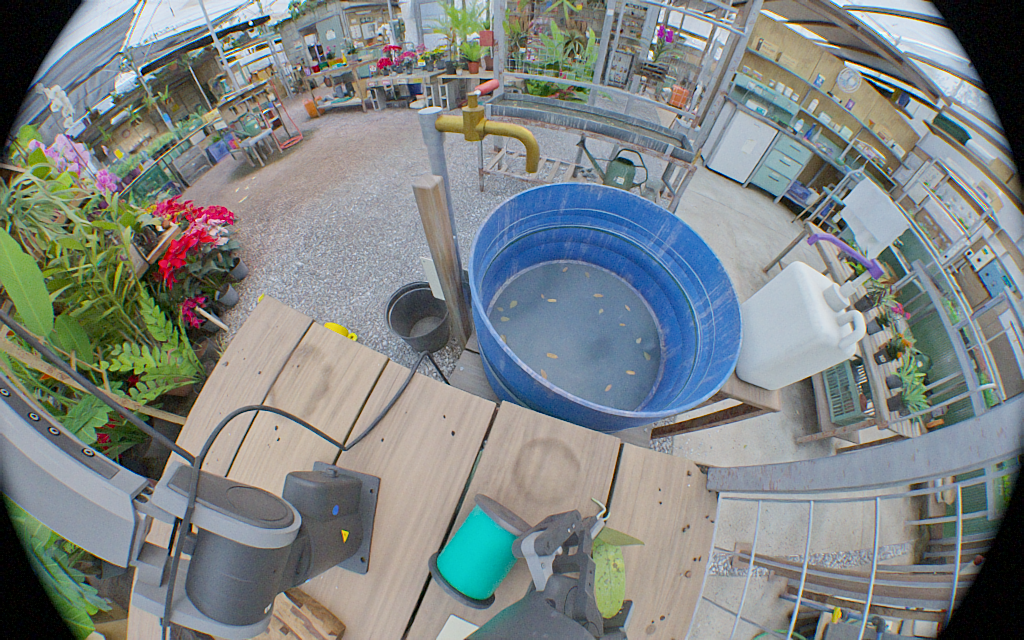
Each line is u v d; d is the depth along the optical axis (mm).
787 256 1723
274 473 206
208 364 913
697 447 968
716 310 478
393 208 1762
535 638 68
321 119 3288
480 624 152
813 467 106
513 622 80
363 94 3000
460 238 1588
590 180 2018
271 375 262
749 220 1946
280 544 89
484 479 223
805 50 1020
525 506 211
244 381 255
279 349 281
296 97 5271
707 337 494
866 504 628
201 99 4160
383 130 2670
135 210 890
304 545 116
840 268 900
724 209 1985
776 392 415
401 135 2535
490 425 269
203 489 76
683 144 1261
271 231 1686
